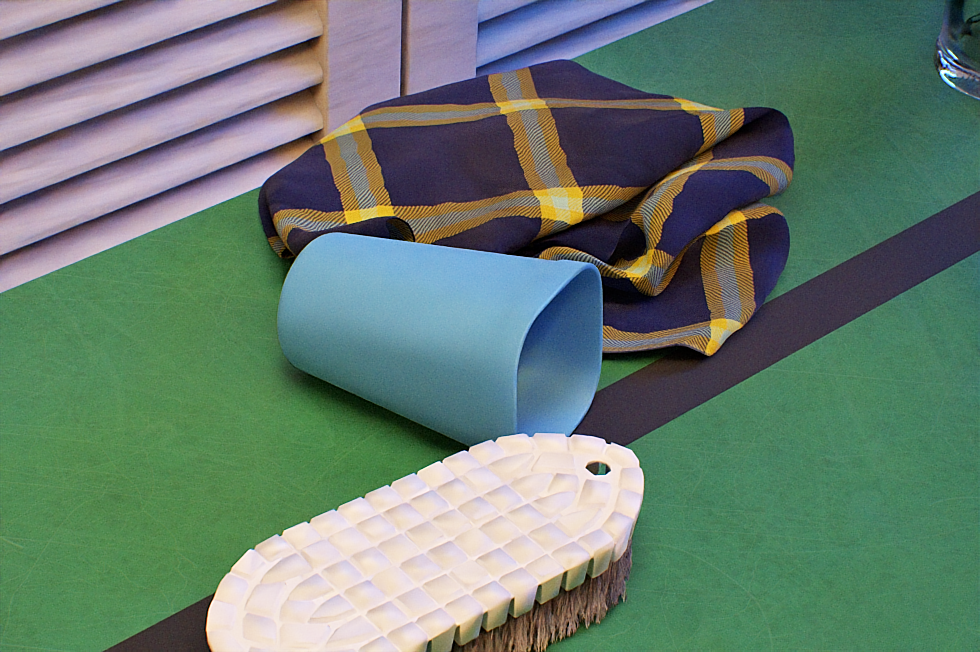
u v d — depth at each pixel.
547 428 0.731
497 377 0.681
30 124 0.958
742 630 0.656
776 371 0.769
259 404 0.738
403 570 0.624
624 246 0.810
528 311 0.681
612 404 0.747
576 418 0.736
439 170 0.828
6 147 0.953
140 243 0.817
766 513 0.703
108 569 0.665
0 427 0.720
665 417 0.743
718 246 0.812
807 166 0.890
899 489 0.717
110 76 0.985
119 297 0.786
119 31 0.972
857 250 0.838
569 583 0.633
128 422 0.726
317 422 0.731
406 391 0.708
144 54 0.997
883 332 0.793
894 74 0.961
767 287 0.801
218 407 0.735
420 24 1.100
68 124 0.972
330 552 0.627
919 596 0.673
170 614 0.649
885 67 0.966
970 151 0.907
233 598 0.608
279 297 0.792
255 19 1.034
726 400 0.753
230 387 0.745
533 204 0.812
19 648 0.634
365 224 0.754
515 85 0.896
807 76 0.955
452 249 0.723
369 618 0.606
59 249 1.011
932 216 0.862
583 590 0.646
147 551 0.672
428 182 0.823
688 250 0.809
